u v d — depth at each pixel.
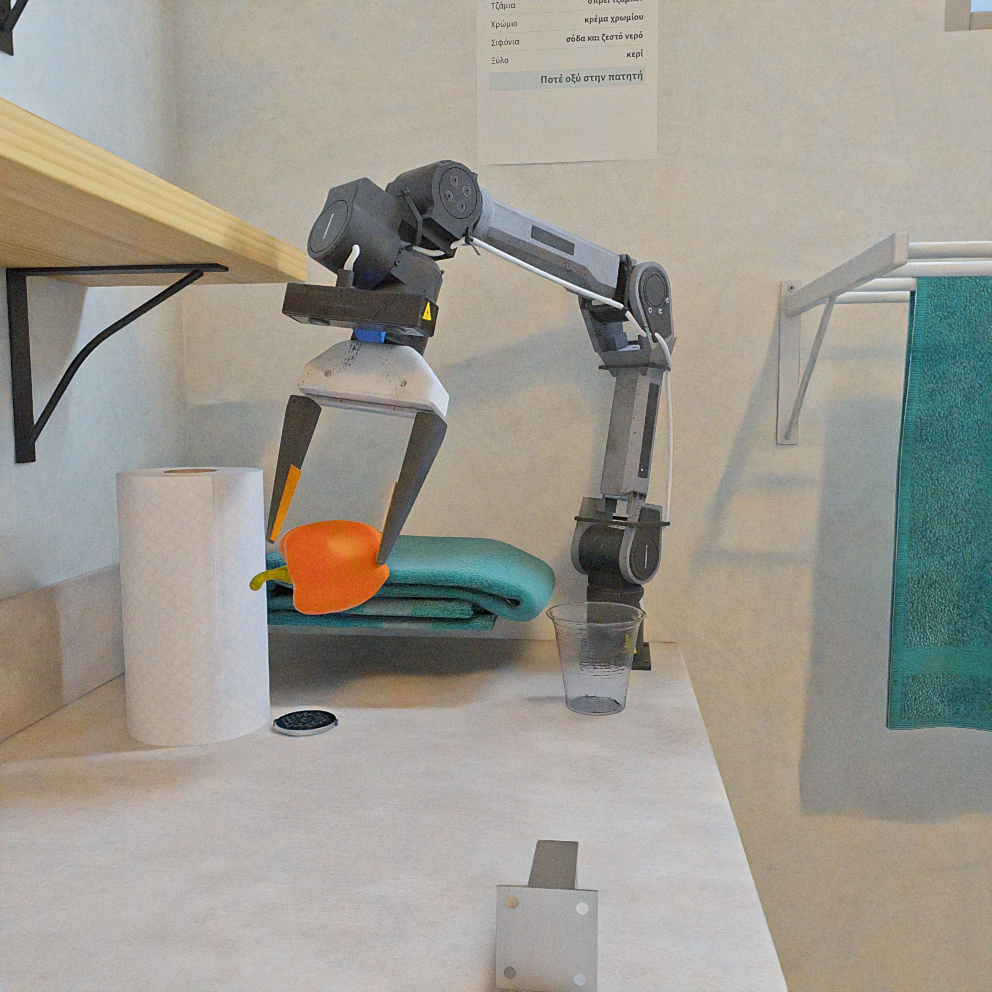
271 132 1.103
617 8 1.043
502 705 0.873
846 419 1.059
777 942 1.128
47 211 0.570
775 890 1.122
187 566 0.757
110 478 0.973
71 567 0.903
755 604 1.091
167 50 1.093
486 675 0.970
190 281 0.791
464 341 1.101
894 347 1.045
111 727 0.817
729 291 1.060
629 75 1.049
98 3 0.944
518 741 0.779
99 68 0.947
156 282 0.895
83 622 0.903
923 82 1.014
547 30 1.054
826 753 1.099
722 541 1.089
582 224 1.071
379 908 0.520
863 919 1.113
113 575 0.958
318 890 0.540
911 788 1.091
